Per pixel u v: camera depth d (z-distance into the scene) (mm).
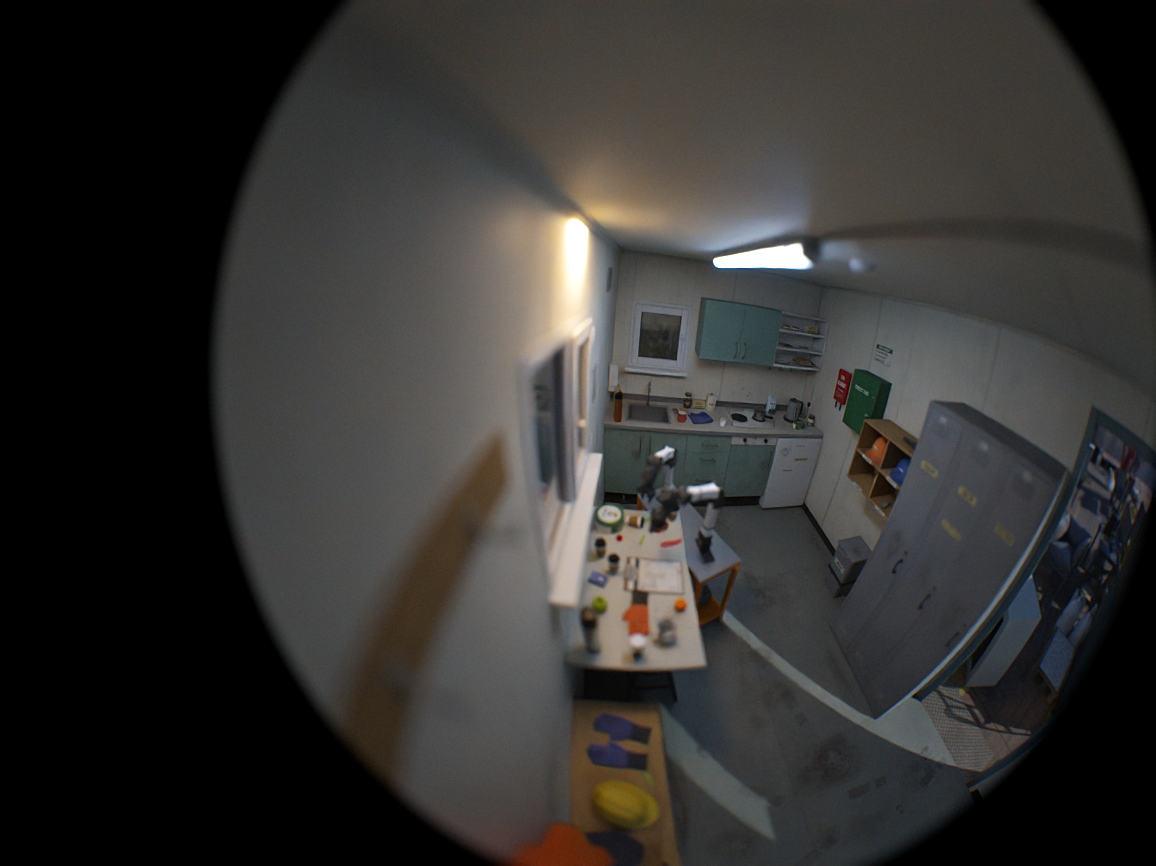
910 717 852
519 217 519
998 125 107
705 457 2943
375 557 156
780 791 640
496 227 431
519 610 549
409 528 229
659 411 3209
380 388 199
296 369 81
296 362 81
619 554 1554
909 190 334
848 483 2544
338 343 134
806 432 3067
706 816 522
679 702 1258
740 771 808
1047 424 748
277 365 58
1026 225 208
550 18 127
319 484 99
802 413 3564
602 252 1718
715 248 1781
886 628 1245
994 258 393
